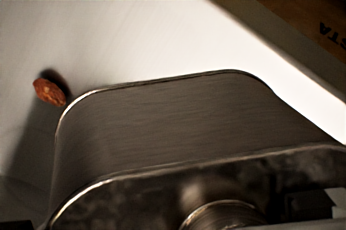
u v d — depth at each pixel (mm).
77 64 509
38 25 505
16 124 554
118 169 191
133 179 183
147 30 477
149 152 202
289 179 187
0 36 521
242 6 466
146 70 491
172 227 187
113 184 182
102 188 182
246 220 175
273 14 479
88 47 499
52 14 497
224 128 217
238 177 186
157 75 490
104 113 256
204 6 454
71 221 183
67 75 516
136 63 491
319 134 204
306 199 179
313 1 746
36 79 520
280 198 188
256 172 186
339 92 451
